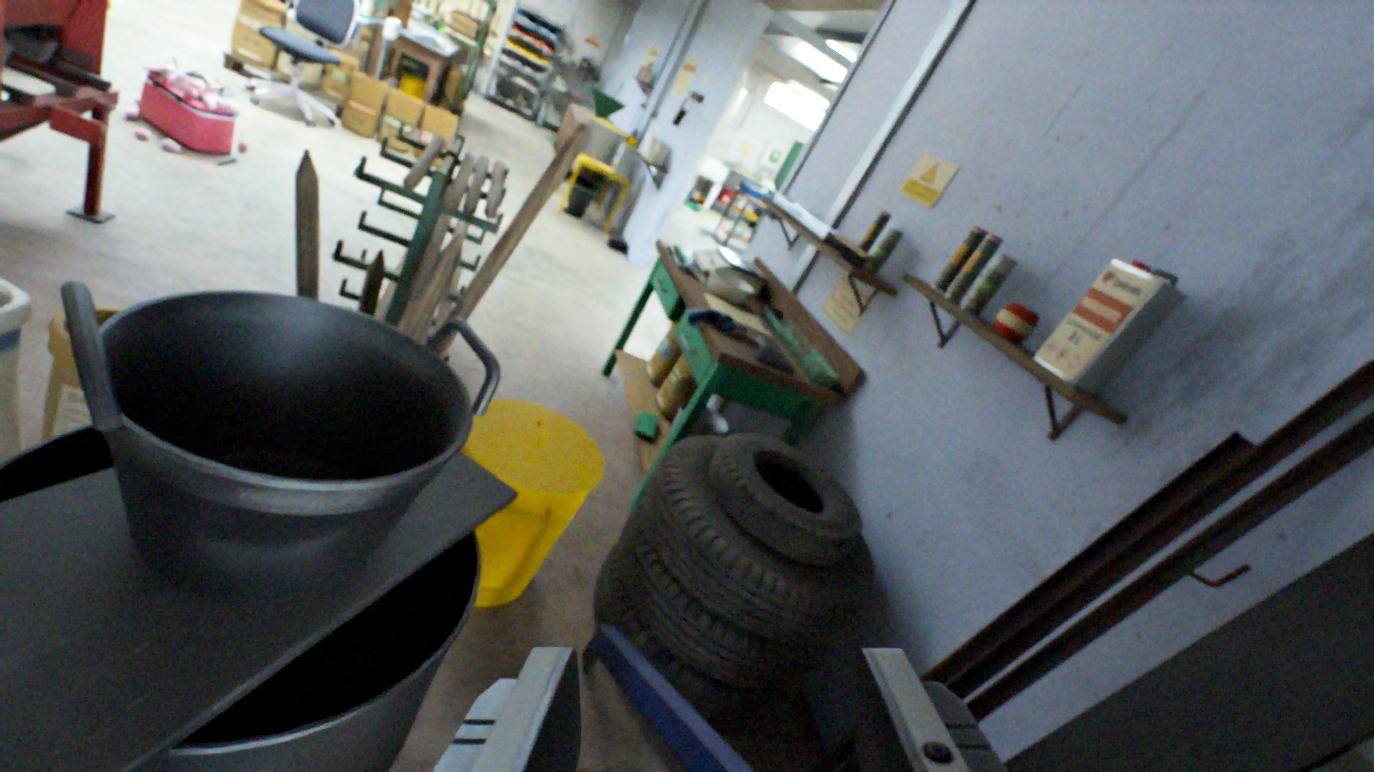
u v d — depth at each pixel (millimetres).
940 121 2553
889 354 2395
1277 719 1061
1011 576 1688
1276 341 1335
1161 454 1459
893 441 2235
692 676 1821
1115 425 1570
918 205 2514
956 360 2093
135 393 674
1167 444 1453
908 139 2708
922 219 2466
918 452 2115
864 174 2891
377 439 883
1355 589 1080
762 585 1655
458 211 2082
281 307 801
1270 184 1437
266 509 577
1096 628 1324
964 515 1878
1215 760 1085
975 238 2008
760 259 3548
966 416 1985
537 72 10542
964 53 2551
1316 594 1109
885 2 3386
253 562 635
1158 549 1311
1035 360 1626
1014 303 1768
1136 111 1790
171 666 601
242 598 676
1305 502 1217
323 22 4947
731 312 2793
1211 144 1579
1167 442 1455
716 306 2757
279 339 815
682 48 6785
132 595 637
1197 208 1560
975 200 2242
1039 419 1759
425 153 2306
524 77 10580
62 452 786
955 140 2435
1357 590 1077
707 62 5849
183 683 594
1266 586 1229
